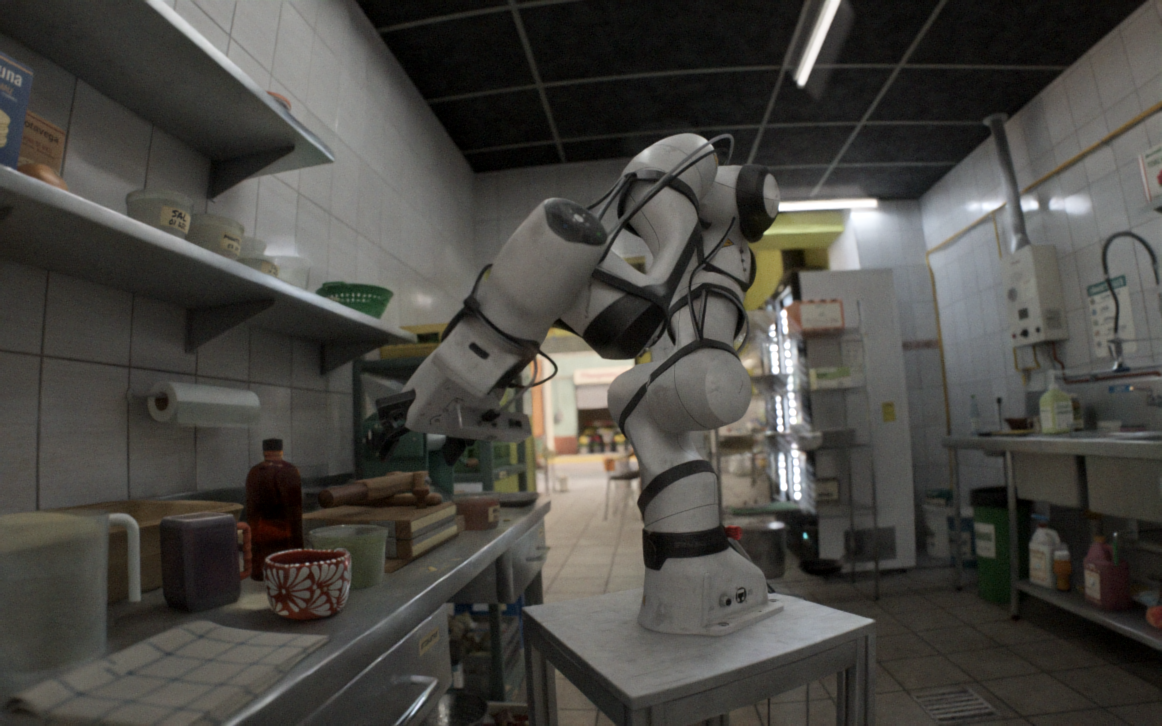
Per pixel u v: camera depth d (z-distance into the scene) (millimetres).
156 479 1076
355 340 1768
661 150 769
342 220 1968
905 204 4377
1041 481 2283
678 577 787
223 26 1295
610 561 4694
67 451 868
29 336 807
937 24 2227
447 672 823
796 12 2223
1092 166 2399
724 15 2262
